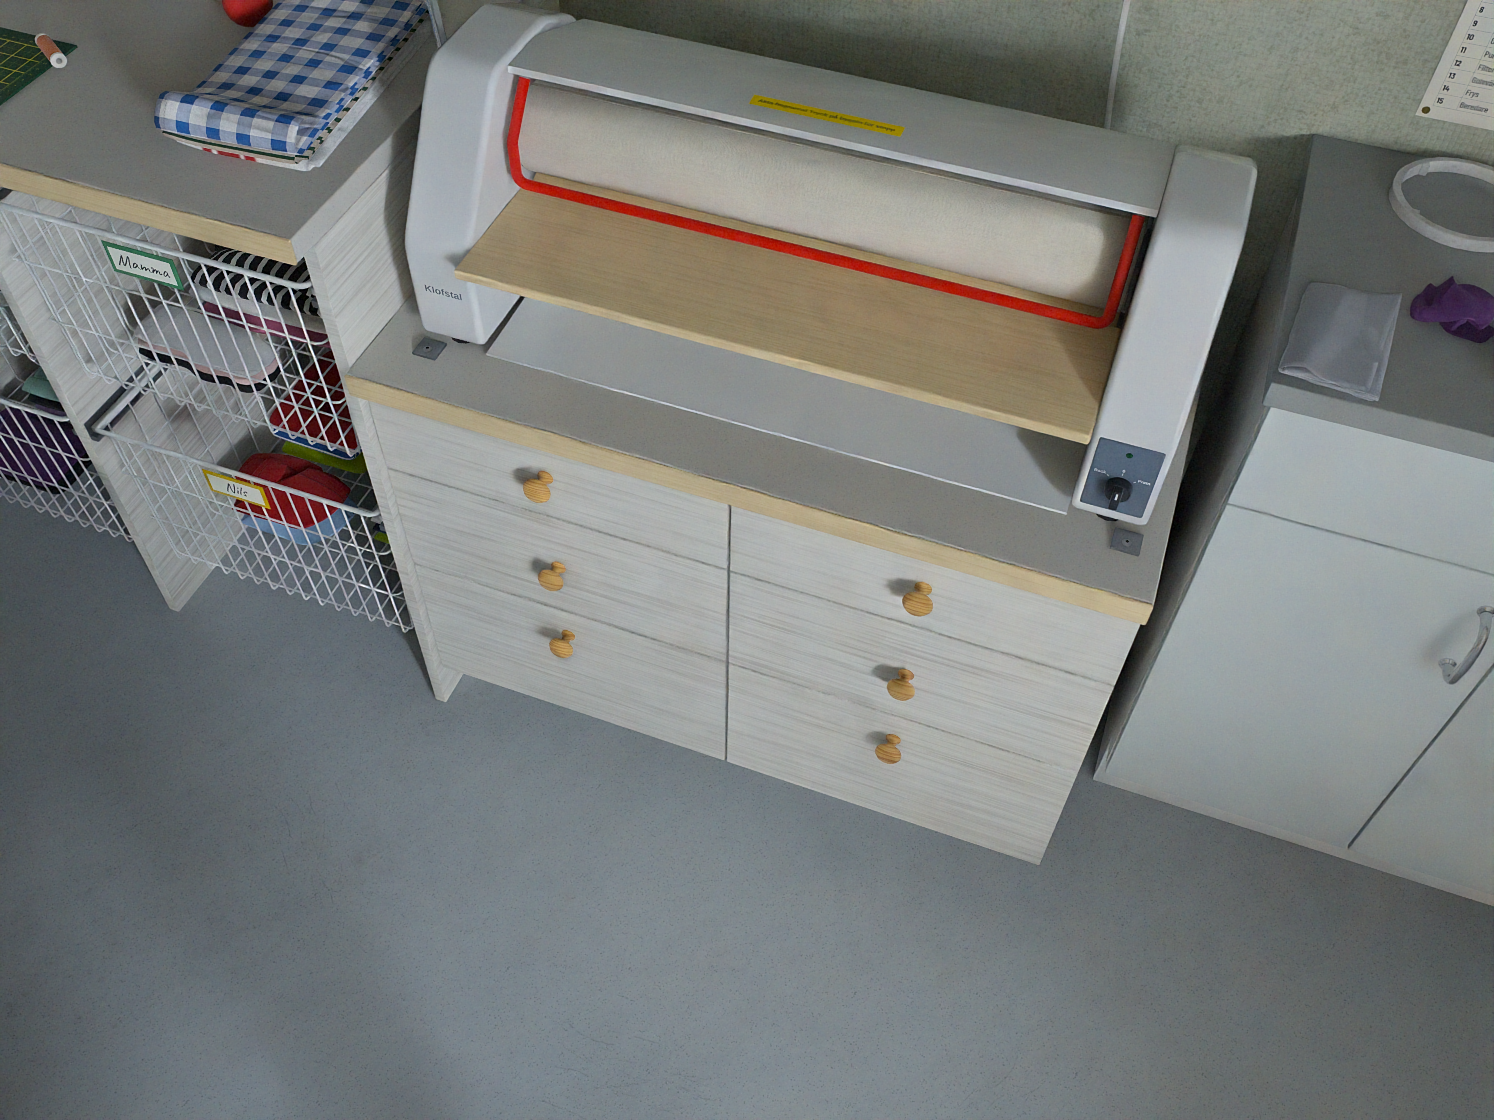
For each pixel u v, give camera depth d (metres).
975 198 1.311
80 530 2.259
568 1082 1.688
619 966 1.786
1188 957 1.806
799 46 1.674
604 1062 1.704
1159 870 1.888
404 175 1.504
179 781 1.954
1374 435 1.278
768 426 1.451
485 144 1.381
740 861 1.887
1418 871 1.758
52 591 2.175
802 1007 1.754
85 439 1.844
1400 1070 1.714
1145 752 1.779
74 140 1.438
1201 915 1.845
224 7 1.558
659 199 1.426
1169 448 1.261
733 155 1.362
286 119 1.368
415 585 1.830
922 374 1.297
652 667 1.776
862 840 1.911
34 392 2.196
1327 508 1.364
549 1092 1.679
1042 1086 1.694
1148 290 1.228
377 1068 1.695
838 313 1.353
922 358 1.312
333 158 1.424
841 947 1.808
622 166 1.399
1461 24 1.380
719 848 1.899
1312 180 1.461
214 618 2.145
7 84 1.501
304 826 1.911
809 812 1.938
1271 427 1.314
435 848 1.892
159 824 1.909
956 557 1.354
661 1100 1.675
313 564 2.049
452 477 1.615
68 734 2.002
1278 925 1.838
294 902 1.837
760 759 1.854
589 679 1.860
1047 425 1.255
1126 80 1.555
